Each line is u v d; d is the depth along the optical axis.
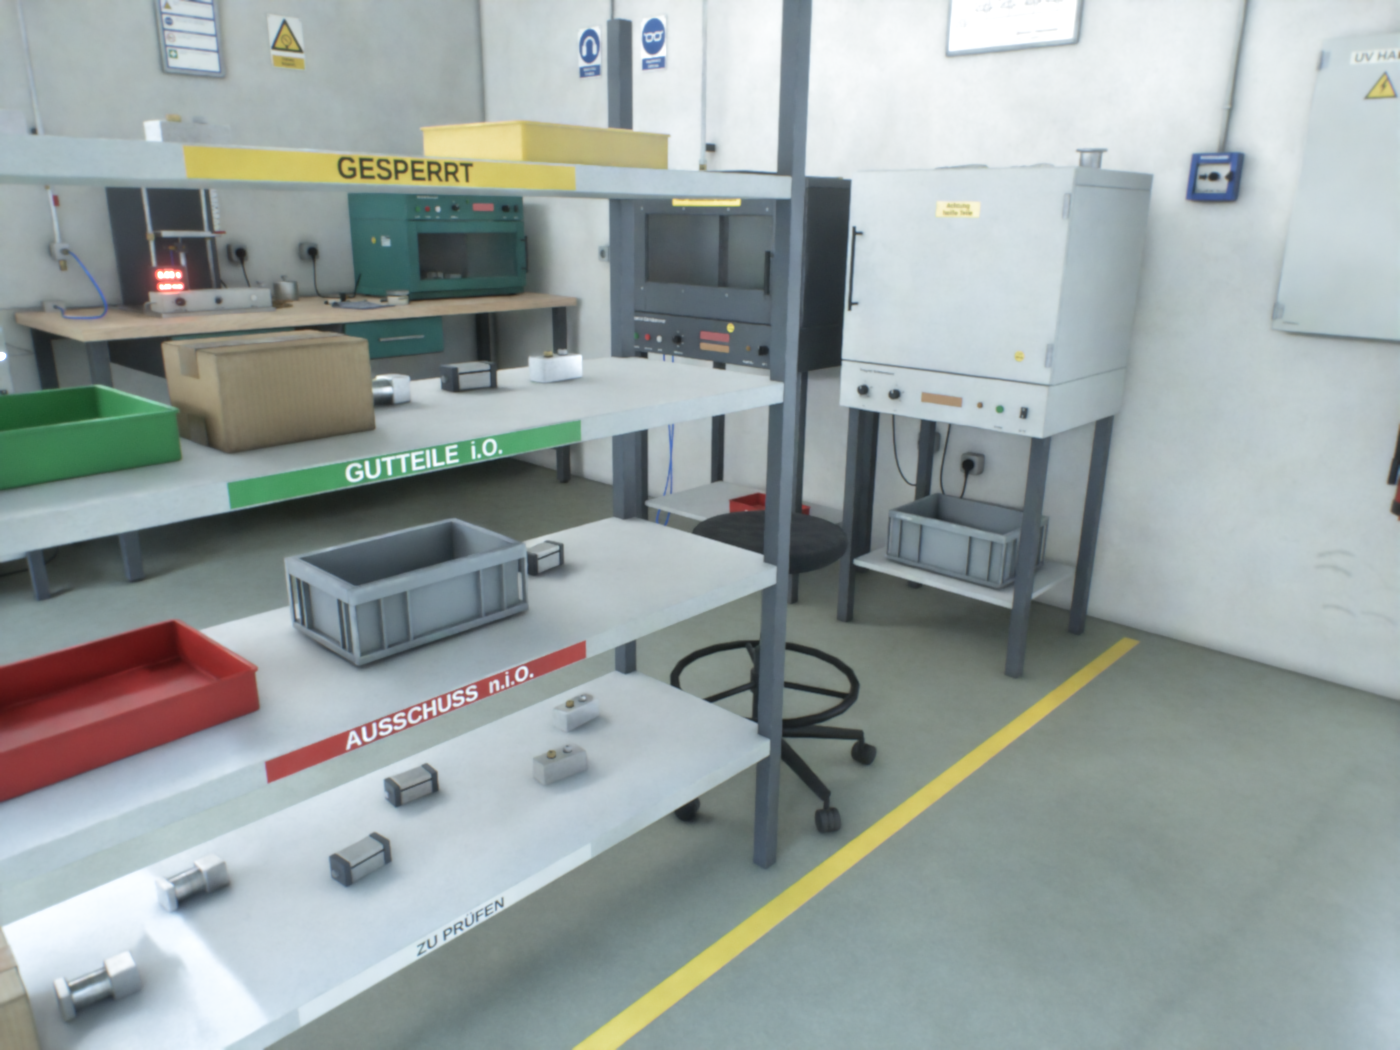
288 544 4.010
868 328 2.966
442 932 1.446
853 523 3.211
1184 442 3.067
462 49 4.834
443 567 1.478
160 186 1.277
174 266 3.664
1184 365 3.020
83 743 1.139
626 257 1.971
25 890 1.961
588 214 4.644
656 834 2.169
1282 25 2.668
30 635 3.128
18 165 0.883
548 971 1.773
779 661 1.928
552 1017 1.671
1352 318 2.588
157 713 1.197
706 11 3.867
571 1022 1.661
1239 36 2.725
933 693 2.827
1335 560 2.855
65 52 3.674
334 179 1.093
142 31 3.840
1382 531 2.761
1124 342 2.948
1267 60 2.708
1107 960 1.815
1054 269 2.553
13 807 1.080
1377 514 2.760
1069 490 3.350
